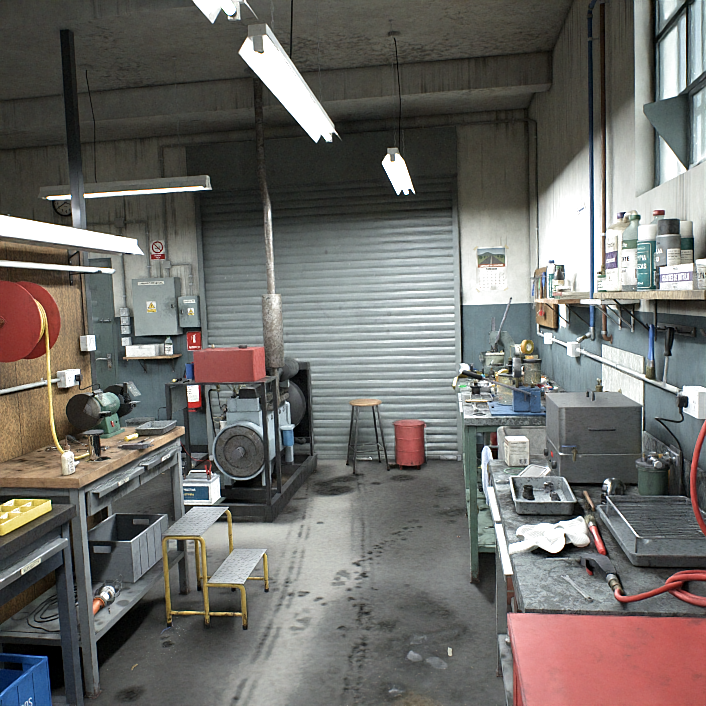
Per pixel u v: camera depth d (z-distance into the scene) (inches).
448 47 170.19
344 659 109.01
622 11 105.33
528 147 229.92
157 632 120.20
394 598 130.71
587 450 85.05
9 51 161.40
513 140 230.43
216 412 253.08
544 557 63.21
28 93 193.34
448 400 239.63
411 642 113.66
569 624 49.74
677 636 47.34
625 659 44.66
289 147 232.60
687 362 80.63
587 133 134.11
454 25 156.37
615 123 111.83
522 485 85.22
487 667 105.05
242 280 247.85
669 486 77.97
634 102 100.25
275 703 97.56
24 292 97.62
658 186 90.01
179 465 134.01
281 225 244.16
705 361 74.89
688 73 85.23
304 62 177.32
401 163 159.16
